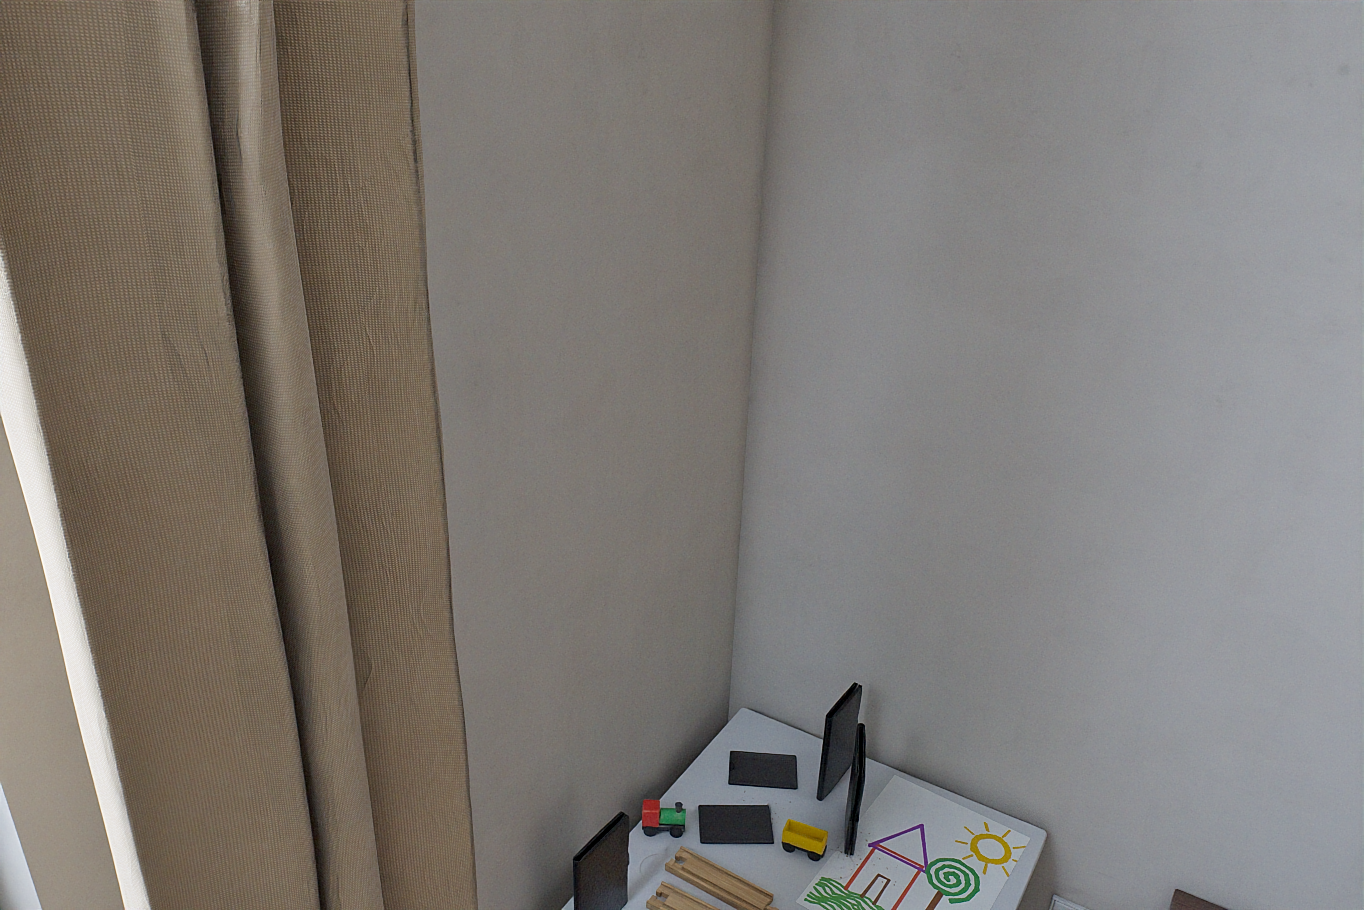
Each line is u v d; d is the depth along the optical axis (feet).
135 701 1.919
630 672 4.751
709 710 5.649
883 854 4.837
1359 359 3.685
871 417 4.780
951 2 3.982
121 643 1.866
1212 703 4.407
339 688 2.083
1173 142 3.755
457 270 3.139
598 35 3.424
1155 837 4.767
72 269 1.619
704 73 4.024
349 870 2.266
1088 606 4.548
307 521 1.888
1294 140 3.559
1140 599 4.415
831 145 4.429
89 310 1.650
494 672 3.832
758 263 4.807
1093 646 4.601
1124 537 4.358
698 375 4.594
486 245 3.220
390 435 2.156
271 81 1.602
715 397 4.785
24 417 1.501
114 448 1.735
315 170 1.918
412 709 2.452
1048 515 4.500
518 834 4.266
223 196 1.671
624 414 4.152
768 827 4.942
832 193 4.502
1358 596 3.958
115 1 1.487
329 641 2.021
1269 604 4.143
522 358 3.512
